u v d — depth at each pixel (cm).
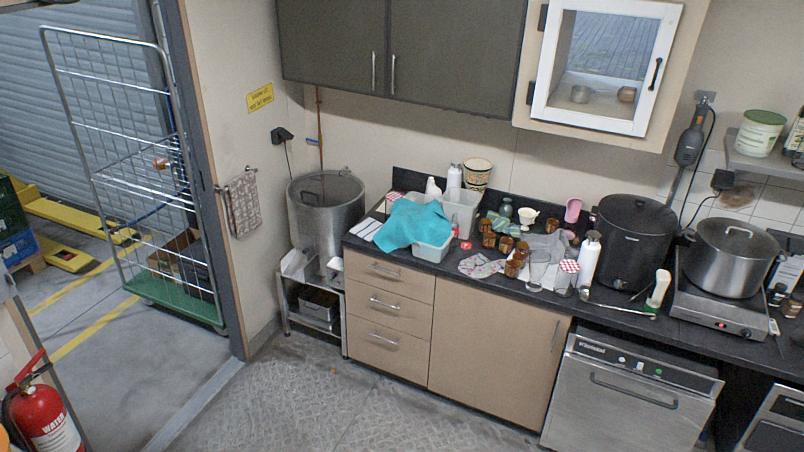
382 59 225.5
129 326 332.1
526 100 203.8
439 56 213.9
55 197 449.4
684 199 233.2
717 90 207.9
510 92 208.5
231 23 231.3
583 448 249.2
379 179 301.5
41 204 436.7
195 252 318.2
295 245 287.9
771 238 206.1
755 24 192.5
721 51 201.0
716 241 203.3
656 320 210.1
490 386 260.6
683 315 207.5
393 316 266.4
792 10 186.1
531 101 203.1
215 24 222.9
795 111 200.1
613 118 192.4
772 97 201.1
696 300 207.1
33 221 430.4
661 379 211.2
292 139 296.4
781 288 212.7
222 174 250.1
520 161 258.6
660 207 220.0
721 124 213.0
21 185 430.6
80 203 441.3
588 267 217.0
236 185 251.4
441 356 265.4
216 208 252.6
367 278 261.2
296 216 274.5
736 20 194.4
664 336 203.1
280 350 317.5
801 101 197.8
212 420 275.7
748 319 199.7
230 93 241.5
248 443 264.9
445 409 284.1
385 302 264.0
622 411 224.2
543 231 262.5
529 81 199.9
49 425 176.6
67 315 339.4
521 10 192.0
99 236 405.1
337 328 311.3
